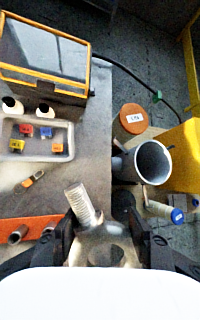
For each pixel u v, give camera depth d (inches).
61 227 3.22
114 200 25.62
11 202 9.58
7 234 8.99
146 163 23.79
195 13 67.99
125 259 4.40
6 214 9.35
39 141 10.87
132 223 3.98
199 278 2.08
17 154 10.13
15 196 9.73
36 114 11.32
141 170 25.24
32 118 10.35
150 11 69.04
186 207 33.20
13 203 9.61
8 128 10.15
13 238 8.32
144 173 23.61
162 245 2.68
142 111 20.69
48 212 10.30
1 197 9.43
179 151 24.60
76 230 3.73
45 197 10.41
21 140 10.41
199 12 66.46
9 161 9.39
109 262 11.22
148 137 33.21
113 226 4.12
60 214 10.57
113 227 4.08
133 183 28.11
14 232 8.03
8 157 9.30
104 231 3.89
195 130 21.58
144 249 2.99
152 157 21.60
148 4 66.25
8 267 2.26
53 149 10.83
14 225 9.21
